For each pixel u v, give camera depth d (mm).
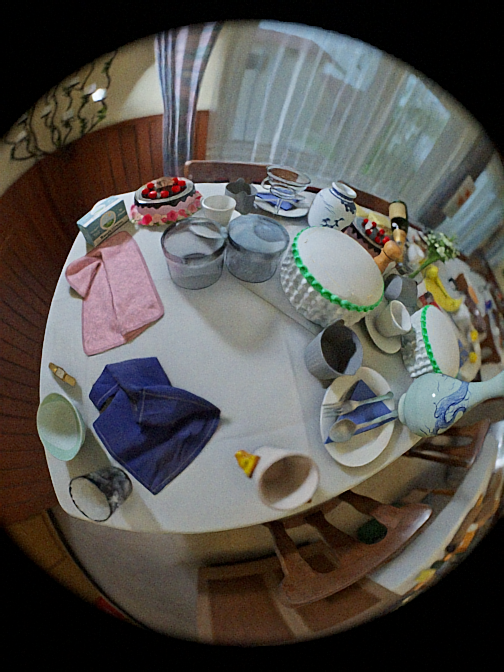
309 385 340
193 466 257
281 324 377
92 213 332
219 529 215
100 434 233
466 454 316
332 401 315
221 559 597
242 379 326
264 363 343
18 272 522
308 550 573
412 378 382
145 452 247
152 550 542
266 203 527
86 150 509
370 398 316
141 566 437
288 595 112
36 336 729
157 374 289
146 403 255
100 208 342
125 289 340
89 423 245
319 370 315
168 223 437
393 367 387
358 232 471
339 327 325
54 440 190
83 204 867
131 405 263
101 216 336
